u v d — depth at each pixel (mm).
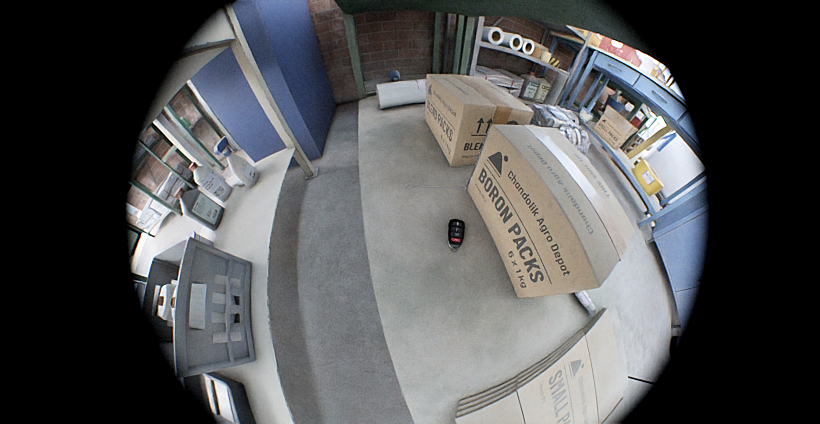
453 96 306
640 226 546
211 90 197
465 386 193
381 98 567
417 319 266
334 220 587
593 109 1424
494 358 219
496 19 620
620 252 118
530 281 233
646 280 362
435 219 368
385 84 548
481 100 293
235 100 301
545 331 232
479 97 303
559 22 133
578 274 135
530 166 188
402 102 619
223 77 197
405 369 215
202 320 114
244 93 305
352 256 521
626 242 125
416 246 337
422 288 295
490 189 304
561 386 139
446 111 367
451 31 749
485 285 295
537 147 211
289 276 470
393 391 305
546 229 185
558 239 165
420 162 457
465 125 325
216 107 262
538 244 205
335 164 742
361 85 666
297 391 256
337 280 479
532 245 219
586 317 228
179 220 560
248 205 390
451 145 404
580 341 183
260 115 424
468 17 395
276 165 482
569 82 804
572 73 681
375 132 542
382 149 489
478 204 370
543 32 639
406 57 926
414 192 404
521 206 228
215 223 330
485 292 288
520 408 133
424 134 531
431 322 263
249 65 190
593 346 167
